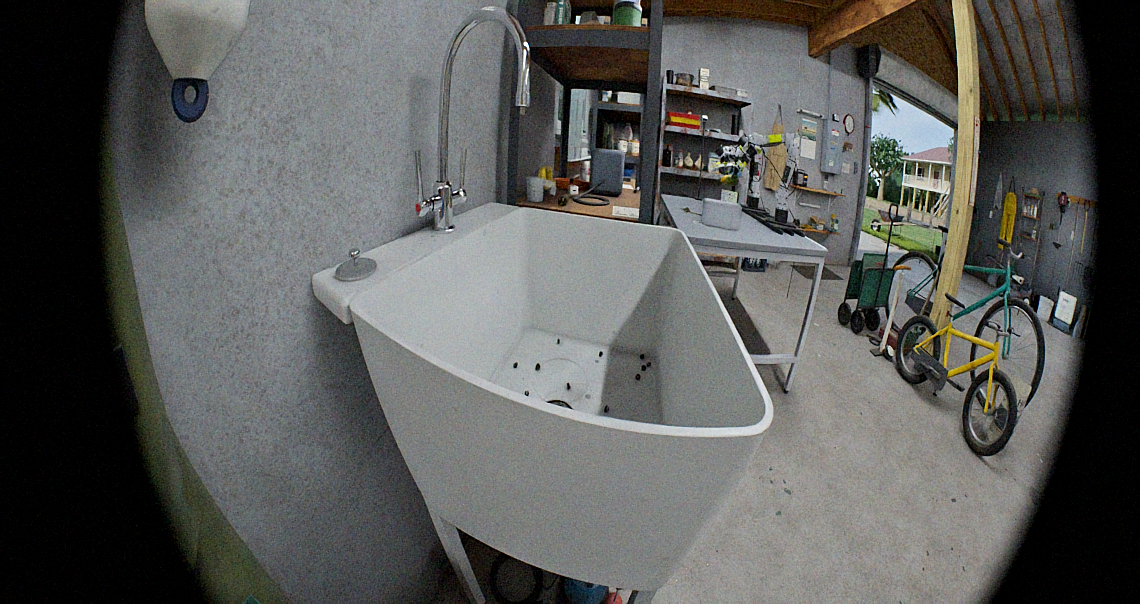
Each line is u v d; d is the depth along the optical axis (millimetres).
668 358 582
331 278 241
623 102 2219
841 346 1421
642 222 733
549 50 897
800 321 1822
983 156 1727
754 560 476
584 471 179
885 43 2465
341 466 226
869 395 937
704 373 335
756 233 1278
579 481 183
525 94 424
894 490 420
